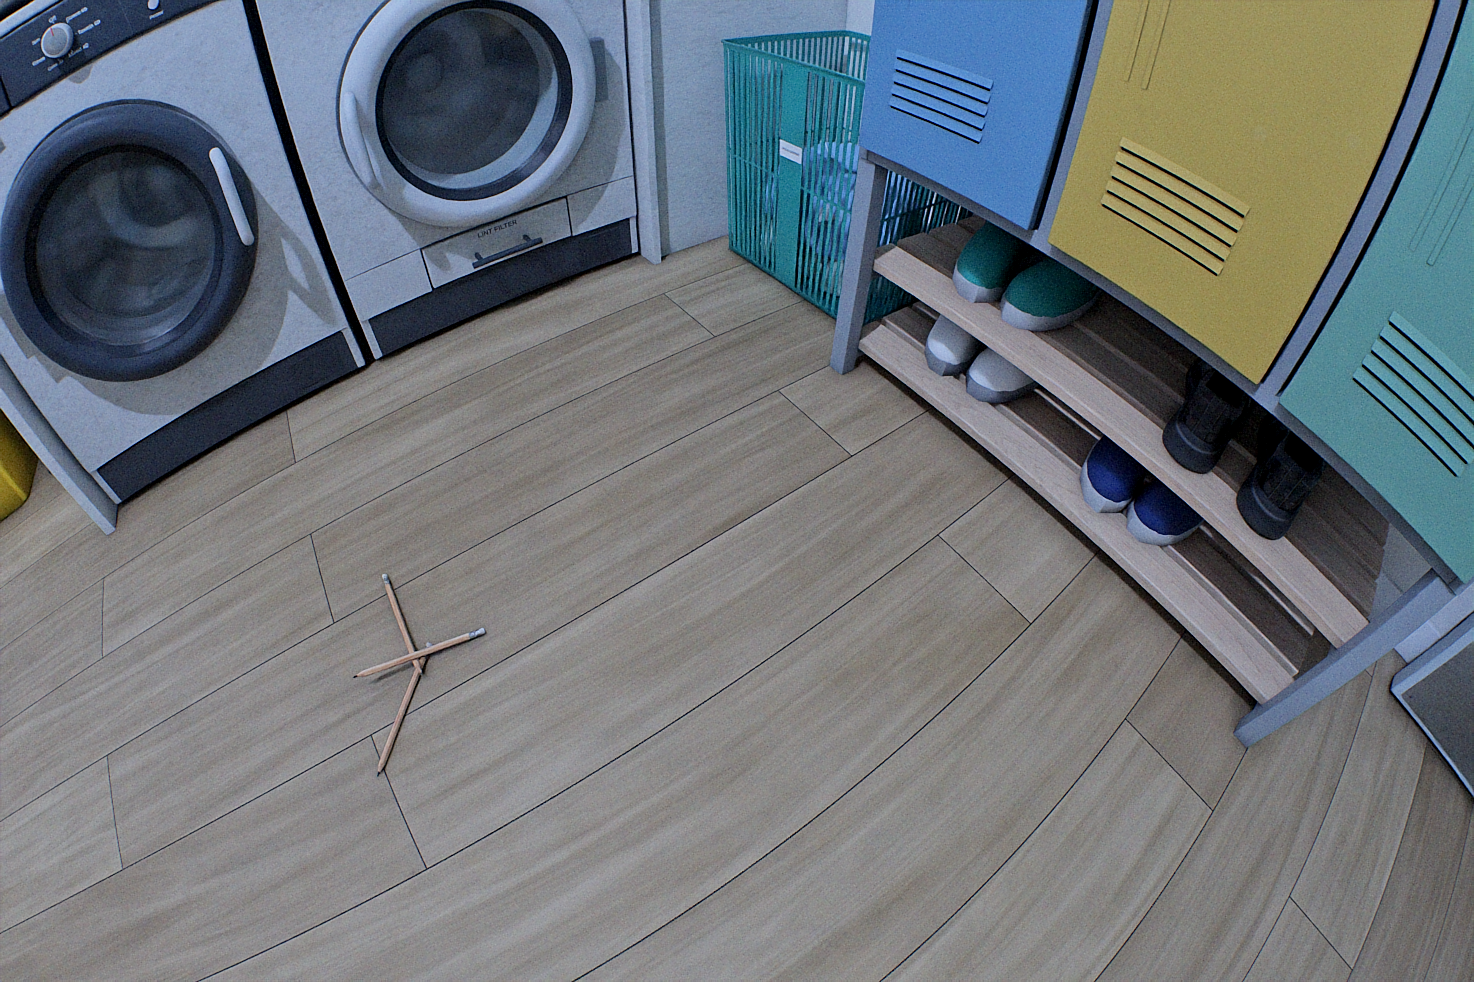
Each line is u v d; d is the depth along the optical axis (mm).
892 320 1073
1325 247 348
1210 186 417
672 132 1122
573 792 621
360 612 751
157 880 476
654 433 967
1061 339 801
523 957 502
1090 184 523
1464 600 541
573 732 666
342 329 989
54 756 539
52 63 386
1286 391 435
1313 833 521
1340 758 579
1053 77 492
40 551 770
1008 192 611
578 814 606
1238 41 324
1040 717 672
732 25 1022
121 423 769
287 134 983
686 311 1179
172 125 558
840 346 1028
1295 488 528
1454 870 410
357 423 983
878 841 590
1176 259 483
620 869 570
